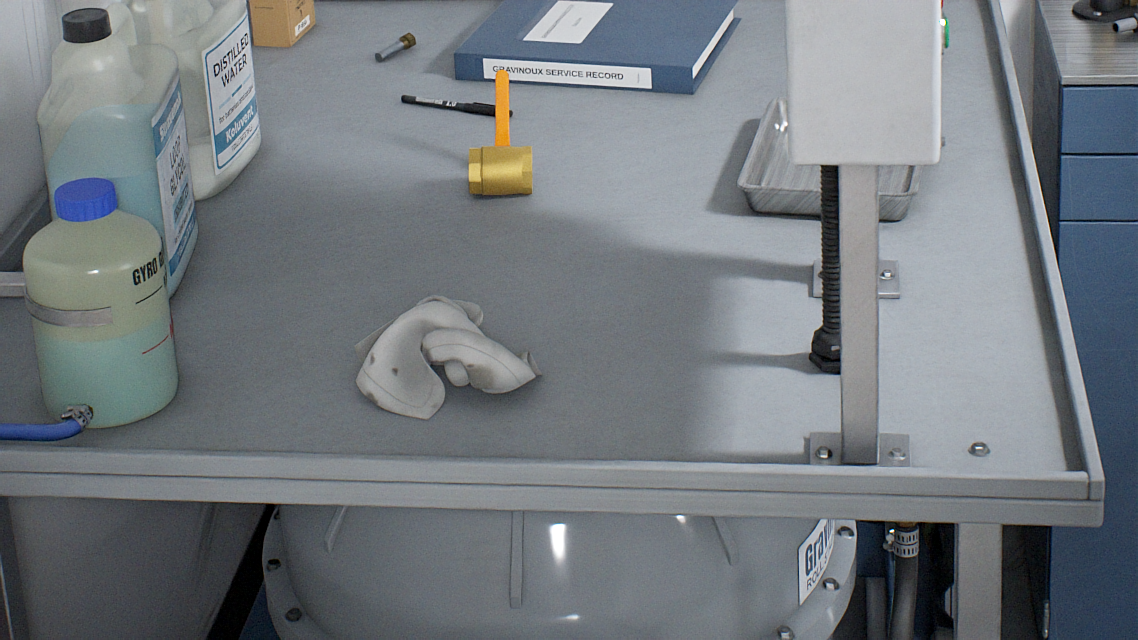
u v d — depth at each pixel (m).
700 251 2.105
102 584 2.458
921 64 1.565
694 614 2.142
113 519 2.497
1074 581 2.658
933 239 2.099
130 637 2.552
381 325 1.999
